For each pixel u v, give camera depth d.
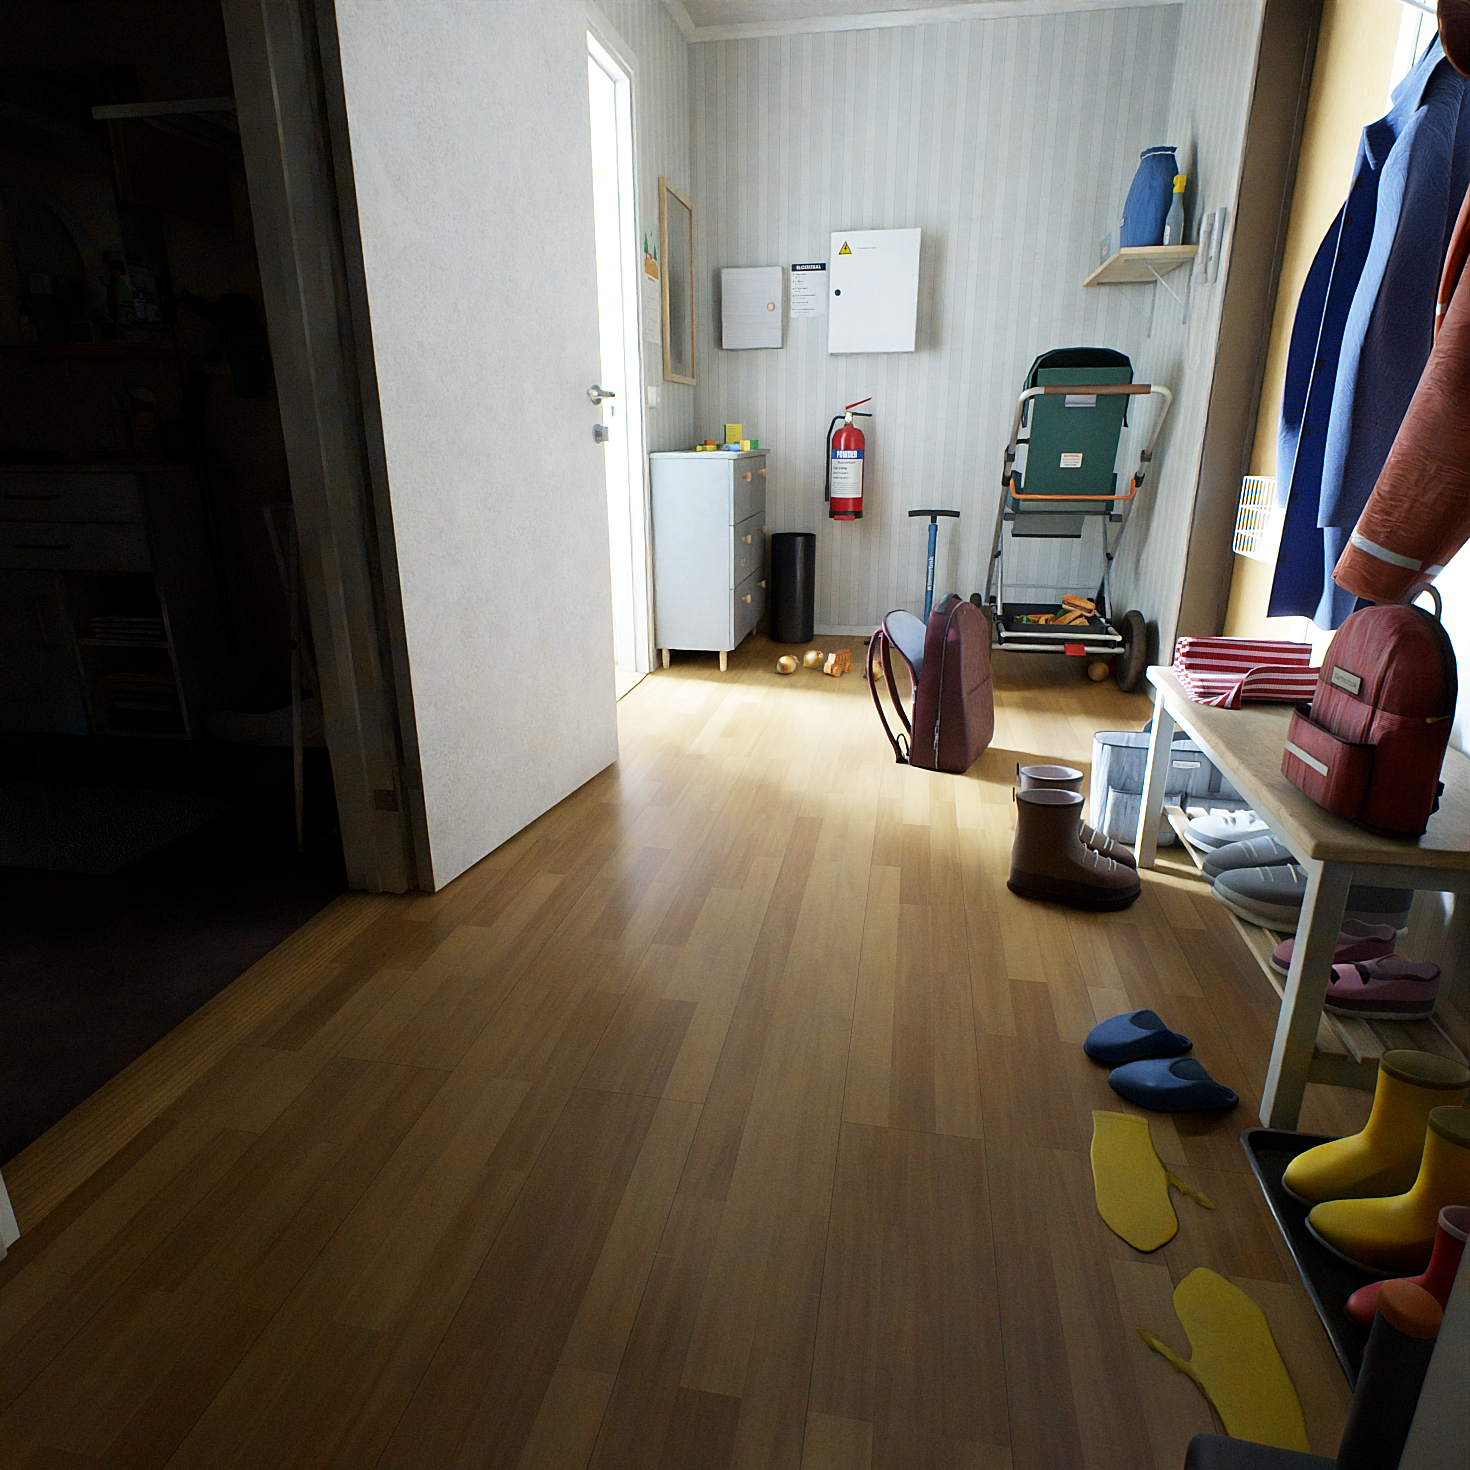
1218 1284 1.074
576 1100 1.378
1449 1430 0.411
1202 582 3.058
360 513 1.769
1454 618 1.535
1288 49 2.600
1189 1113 1.347
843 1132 1.313
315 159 1.585
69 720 2.545
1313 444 1.769
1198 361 3.002
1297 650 1.769
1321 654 2.023
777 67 3.818
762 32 3.778
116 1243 1.139
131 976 1.697
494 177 1.928
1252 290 2.787
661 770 2.710
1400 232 1.534
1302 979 1.228
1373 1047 1.266
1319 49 2.560
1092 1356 0.995
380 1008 1.600
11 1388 0.967
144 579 2.689
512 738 2.203
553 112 2.112
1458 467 1.334
